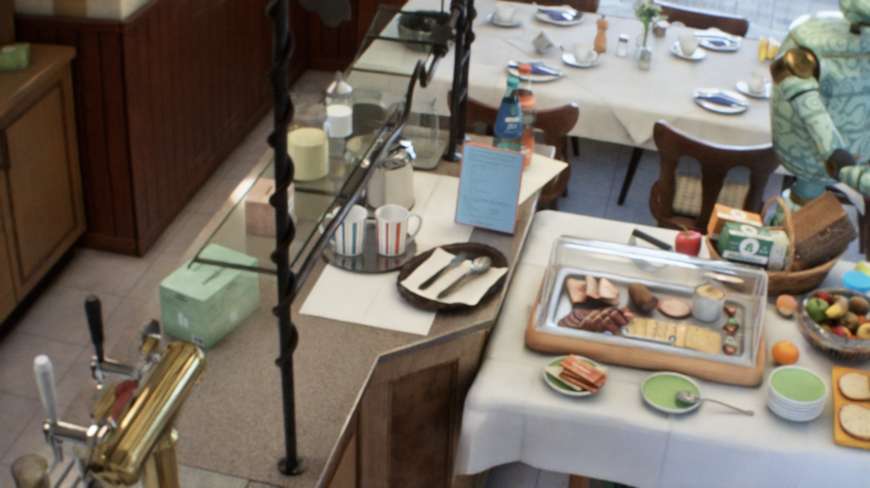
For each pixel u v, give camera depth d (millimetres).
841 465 2632
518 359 2847
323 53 6028
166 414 1820
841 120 3313
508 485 3579
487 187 2993
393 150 2989
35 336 3993
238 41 5046
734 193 4240
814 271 3115
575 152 5432
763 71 4558
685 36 4602
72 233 4273
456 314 2721
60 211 4141
